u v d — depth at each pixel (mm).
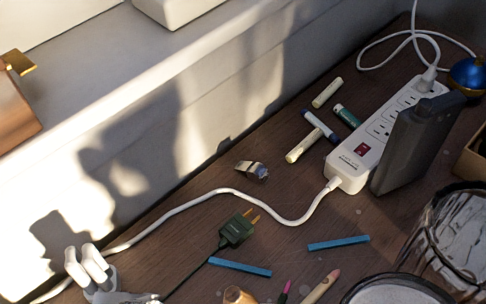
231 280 466
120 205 488
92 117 341
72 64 366
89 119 339
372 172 523
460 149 566
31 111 306
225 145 583
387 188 513
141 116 416
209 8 402
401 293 287
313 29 573
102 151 404
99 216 472
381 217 508
